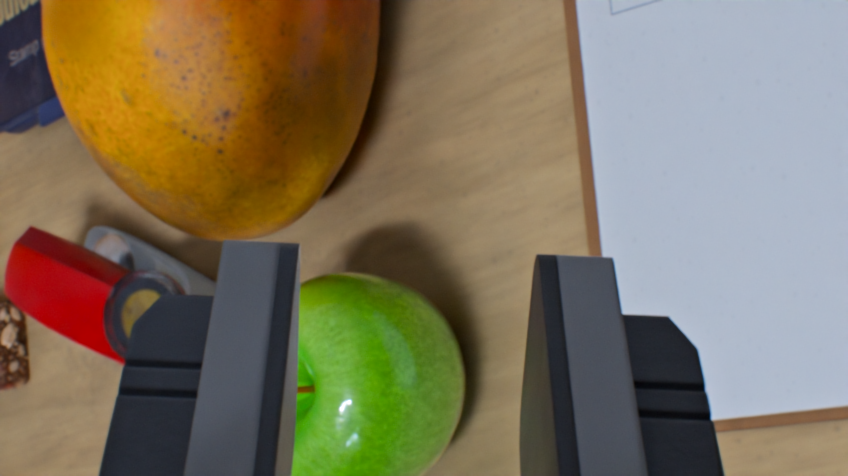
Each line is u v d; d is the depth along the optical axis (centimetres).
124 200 87.7
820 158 60.2
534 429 17.0
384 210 75.1
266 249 17.3
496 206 70.8
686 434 15.9
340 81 70.3
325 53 69.4
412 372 67.0
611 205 66.3
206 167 69.9
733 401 62.4
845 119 59.5
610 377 15.9
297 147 70.4
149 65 68.3
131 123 69.6
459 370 69.2
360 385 66.2
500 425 70.5
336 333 66.7
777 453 61.7
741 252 62.3
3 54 91.7
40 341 92.5
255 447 14.8
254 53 68.1
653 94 65.0
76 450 90.1
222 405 15.3
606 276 17.2
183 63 68.1
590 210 67.1
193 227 72.8
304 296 68.1
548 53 69.0
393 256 74.7
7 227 94.7
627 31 65.9
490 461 70.8
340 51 69.9
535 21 69.5
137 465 15.2
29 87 90.0
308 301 67.8
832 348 59.7
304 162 70.9
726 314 62.7
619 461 14.9
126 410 15.8
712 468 15.6
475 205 71.6
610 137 66.3
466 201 71.9
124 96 69.1
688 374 16.7
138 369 16.3
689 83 63.9
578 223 67.9
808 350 60.4
